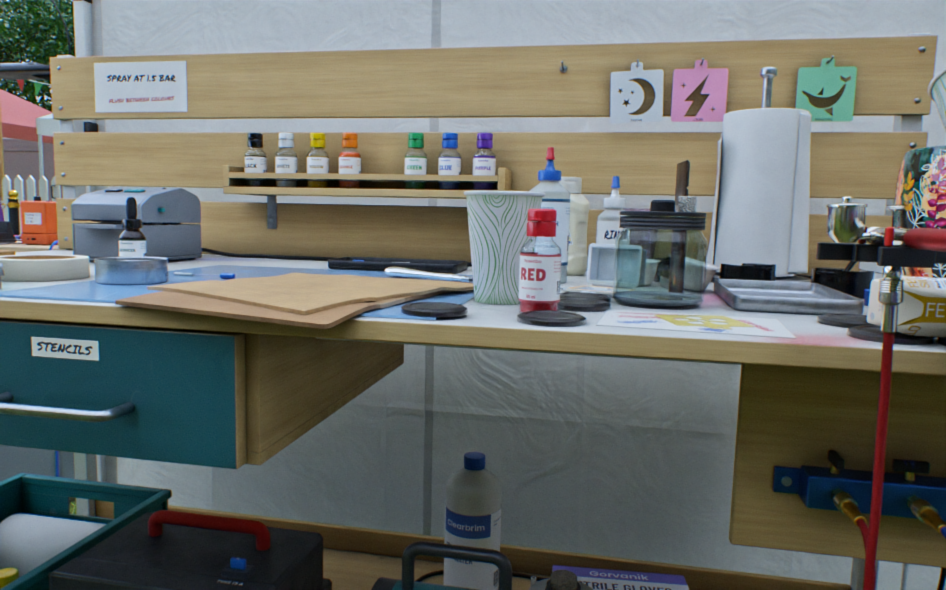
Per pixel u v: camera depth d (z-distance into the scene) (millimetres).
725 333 548
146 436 642
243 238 1298
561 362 1420
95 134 1337
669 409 1385
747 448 662
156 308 606
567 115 1157
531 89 1164
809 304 669
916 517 610
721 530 1391
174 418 633
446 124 1412
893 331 453
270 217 1281
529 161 1177
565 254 922
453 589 764
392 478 1522
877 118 1255
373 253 1251
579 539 1453
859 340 532
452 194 1131
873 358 506
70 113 1343
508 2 1362
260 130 1494
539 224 616
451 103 1193
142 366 634
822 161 1087
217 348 617
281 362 676
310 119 1470
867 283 825
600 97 1143
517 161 1181
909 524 640
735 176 976
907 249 428
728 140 987
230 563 868
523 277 624
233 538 967
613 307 694
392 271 910
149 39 1524
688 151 1125
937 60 1227
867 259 475
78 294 679
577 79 1147
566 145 1162
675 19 1305
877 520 467
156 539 959
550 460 1447
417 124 1425
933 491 605
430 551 748
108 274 766
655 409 1391
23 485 1255
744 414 659
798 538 661
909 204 604
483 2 1371
